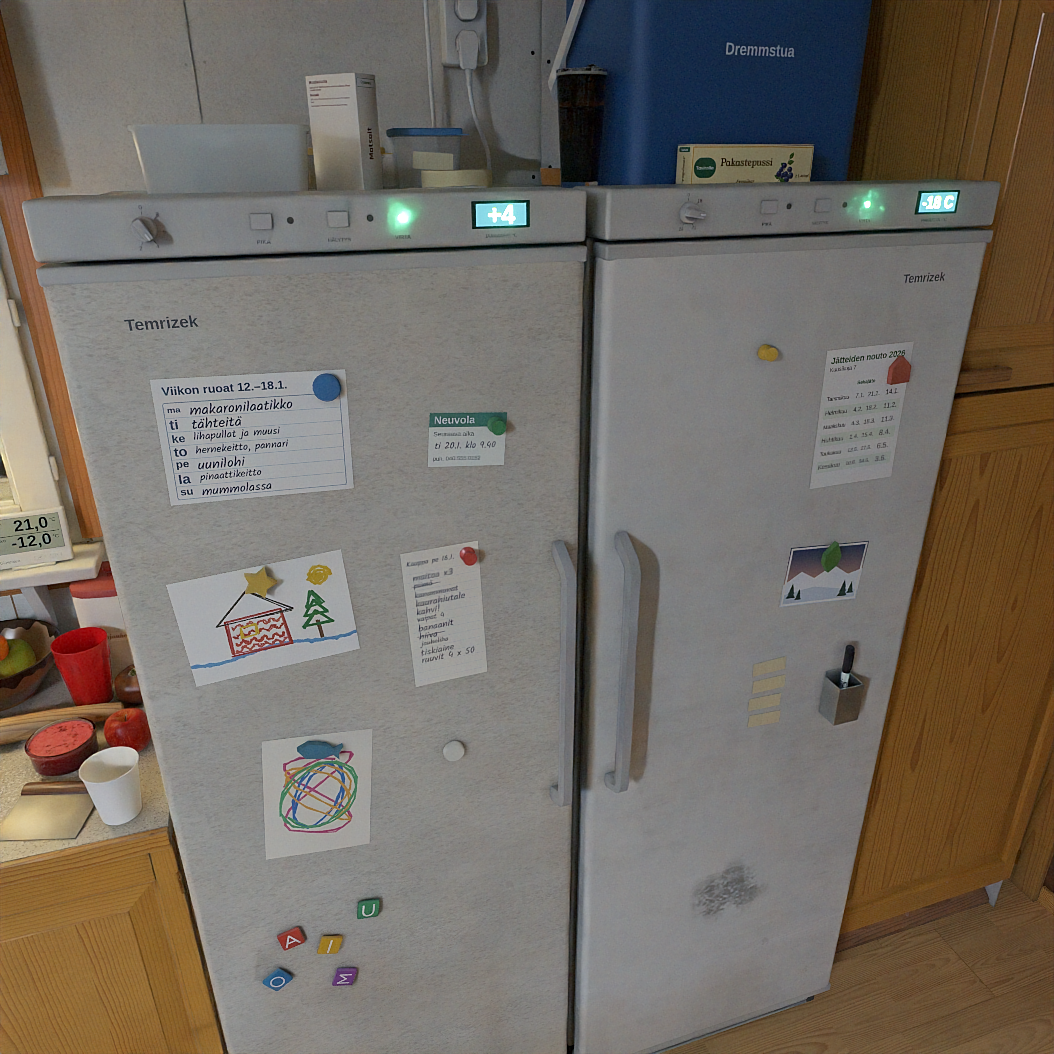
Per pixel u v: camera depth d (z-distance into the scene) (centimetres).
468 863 132.0
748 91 118.8
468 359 99.3
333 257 90.1
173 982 134.3
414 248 98.6
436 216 91.9
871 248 110.7
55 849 116.4
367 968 134.2
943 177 126.5
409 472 102.6
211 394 91.6
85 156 134.2
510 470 106.9
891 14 131.9
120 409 89.3
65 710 139.2
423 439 101.5
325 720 113.1
